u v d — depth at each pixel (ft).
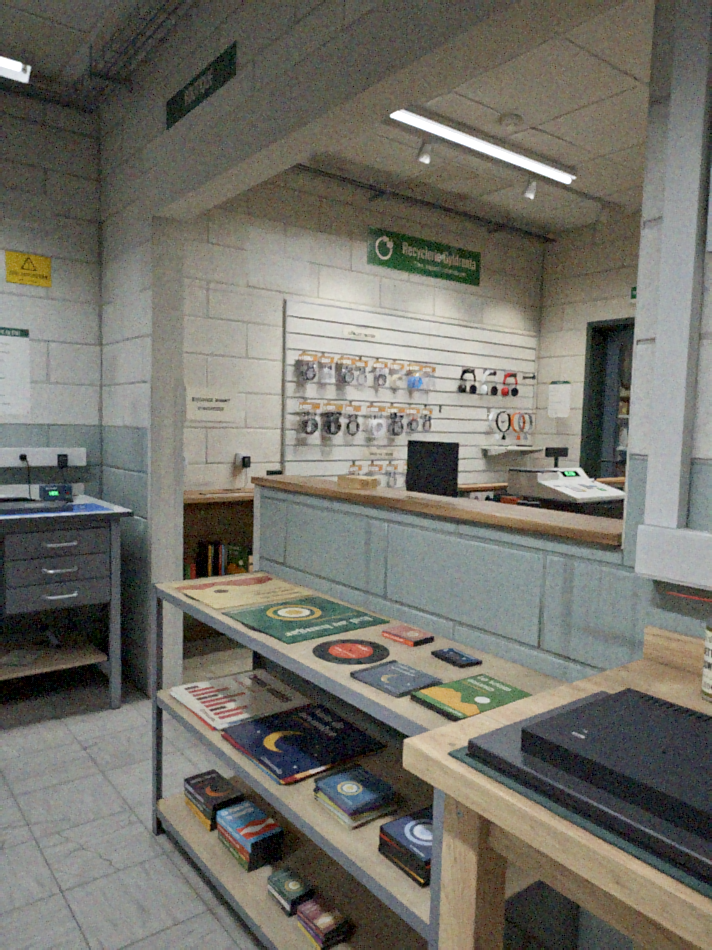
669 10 3.968
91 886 6.412
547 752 2.635
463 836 2.863
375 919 5.617
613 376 18.129
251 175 8.346
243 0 7.807
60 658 10.628
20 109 10.980
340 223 14.830
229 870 6.180
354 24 6.235
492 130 12.338
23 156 11.059
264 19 7.455
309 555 7.088
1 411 11.170
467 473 17.742
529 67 10.148
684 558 3.813
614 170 14.092
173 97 9.317
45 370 11.528
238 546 12.952
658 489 3.988
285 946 5.303
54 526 9.585
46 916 6.013
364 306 15.416
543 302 18.972
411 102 6.347
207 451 13.409
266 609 6.179
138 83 10.328
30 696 10.700
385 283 15.704
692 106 3.766
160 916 6.049
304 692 7.245
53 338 11.556
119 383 11.393
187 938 5.801
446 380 17.018
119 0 8.766
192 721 6.467
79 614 12.195
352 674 4.607
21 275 11.172
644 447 4.172
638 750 2.564
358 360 15.230
